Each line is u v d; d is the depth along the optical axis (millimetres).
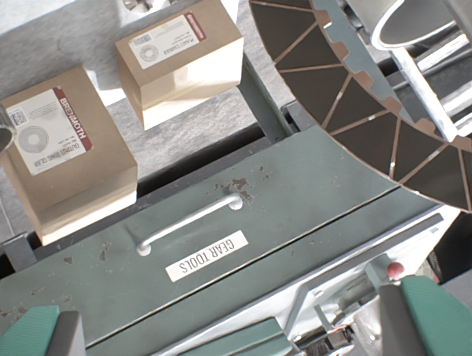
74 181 2318
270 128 2662
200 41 2399
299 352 2234
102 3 2225
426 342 96
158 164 3925
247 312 1842
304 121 4020
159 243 1867
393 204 1910
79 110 2373
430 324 99
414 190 393
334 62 406
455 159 397
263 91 2667
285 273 1862
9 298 1825
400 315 103
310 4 413
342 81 404
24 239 3830
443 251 5036
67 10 2181
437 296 105
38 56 2282
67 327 107
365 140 397
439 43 3401
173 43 2396
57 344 104
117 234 1868
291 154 1929
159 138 3718
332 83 403
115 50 2429
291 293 1889
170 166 4004
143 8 2229
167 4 2265
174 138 3786
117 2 2252
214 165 3982
